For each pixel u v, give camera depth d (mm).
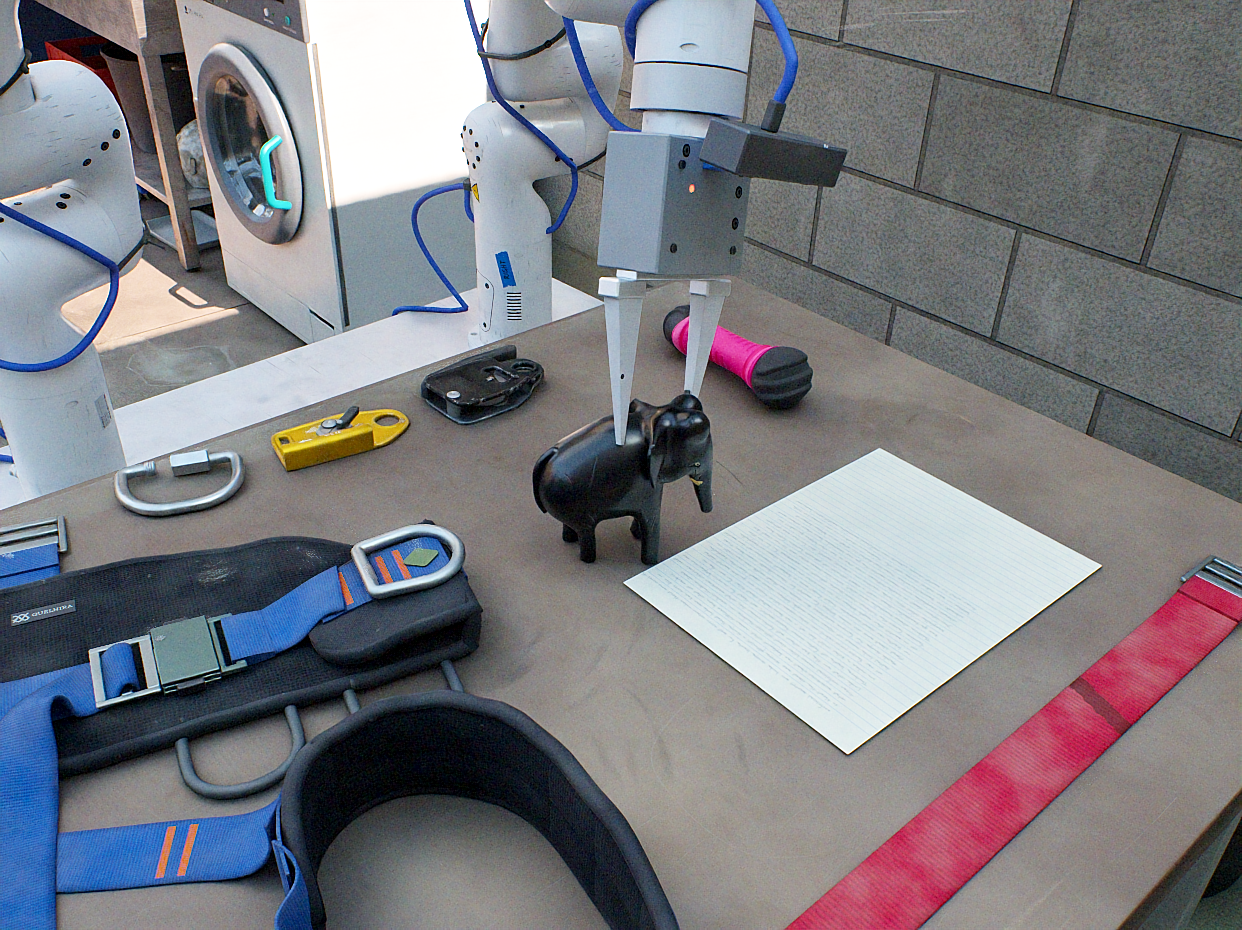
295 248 2482
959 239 1857
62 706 679
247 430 974
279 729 689
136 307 2785
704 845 627
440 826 632
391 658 724
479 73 2394
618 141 720
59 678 696
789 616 788
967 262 1860
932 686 735
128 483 903
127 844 615
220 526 859
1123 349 1708
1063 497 927
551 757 576
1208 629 792
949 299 1912
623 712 709
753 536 866
